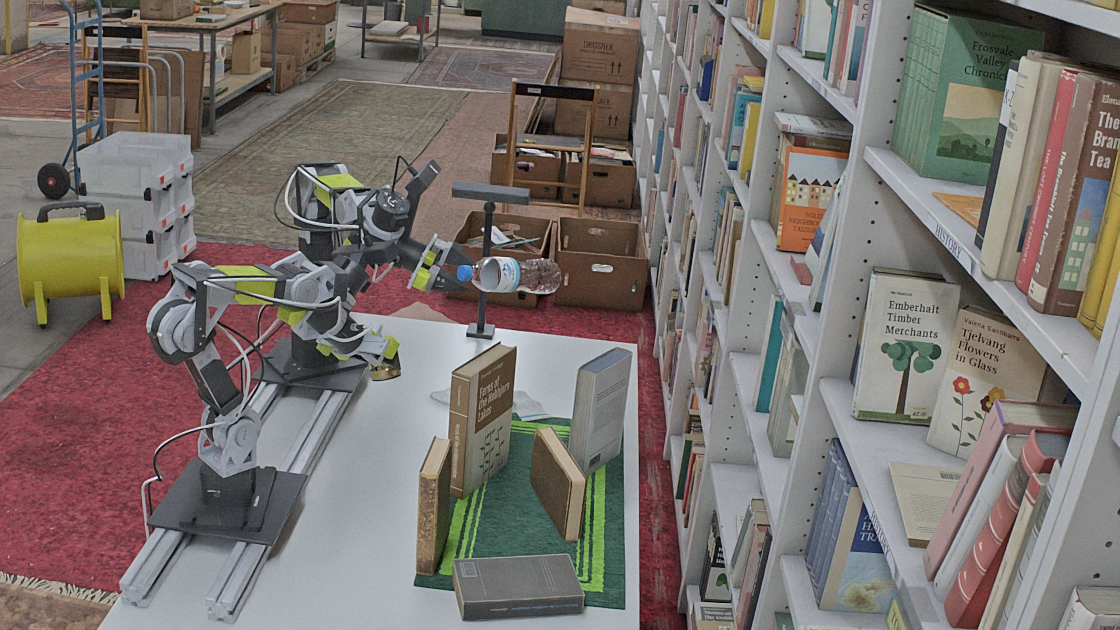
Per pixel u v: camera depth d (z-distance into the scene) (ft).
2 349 12.086
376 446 6.317
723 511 7.605
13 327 12.686
